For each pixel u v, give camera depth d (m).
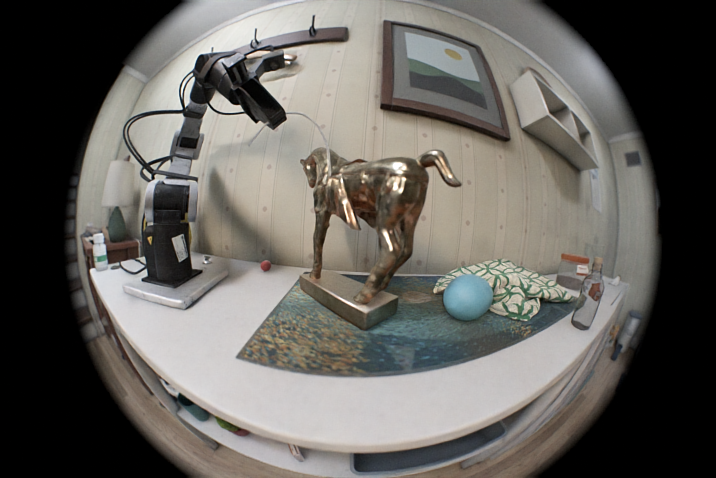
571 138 0.259
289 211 0.395
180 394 0.161
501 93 0.367
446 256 0.414
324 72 0.357
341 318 0.189
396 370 0.110
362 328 0.165
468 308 0.158
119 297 0.067
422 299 0.251
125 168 0.220
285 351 0.120
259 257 0.404
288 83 0.358
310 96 0.366
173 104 0.326
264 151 0.379
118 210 0.237
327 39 0.328
